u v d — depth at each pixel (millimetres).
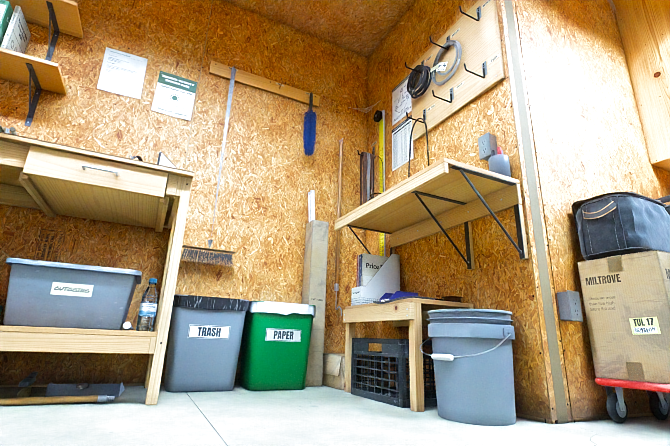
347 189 2642
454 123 1968
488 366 1251
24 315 1343
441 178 1517
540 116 1715
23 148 1368
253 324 1872
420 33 2406
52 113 1950
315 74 2776
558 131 1750
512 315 1474
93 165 1439
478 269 1665
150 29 2301
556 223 1565
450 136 1980
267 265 2249
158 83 2235
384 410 1413
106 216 1809
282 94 2581
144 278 1944
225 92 2416
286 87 2610
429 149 2125
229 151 2326
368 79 2982
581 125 1856
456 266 1788
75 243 1850
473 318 1287
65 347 1276
